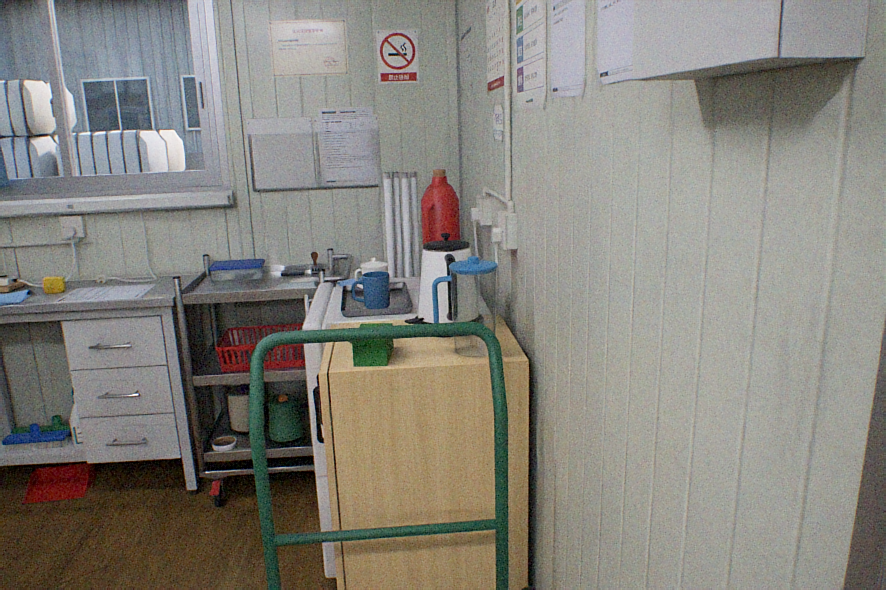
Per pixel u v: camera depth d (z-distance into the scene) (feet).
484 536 5.137
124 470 9.024
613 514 3.262
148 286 8.202
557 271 4.133
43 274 8.711
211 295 7.456
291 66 8.353
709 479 2.224
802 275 1.662
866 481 1.443
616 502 3.208
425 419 4.852
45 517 7.924
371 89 8.514
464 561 5.177
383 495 4.974
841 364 1.528
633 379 2.903
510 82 5.234
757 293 1.880
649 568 2.808
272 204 8.757
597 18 3.112
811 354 1.640
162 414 8.068
